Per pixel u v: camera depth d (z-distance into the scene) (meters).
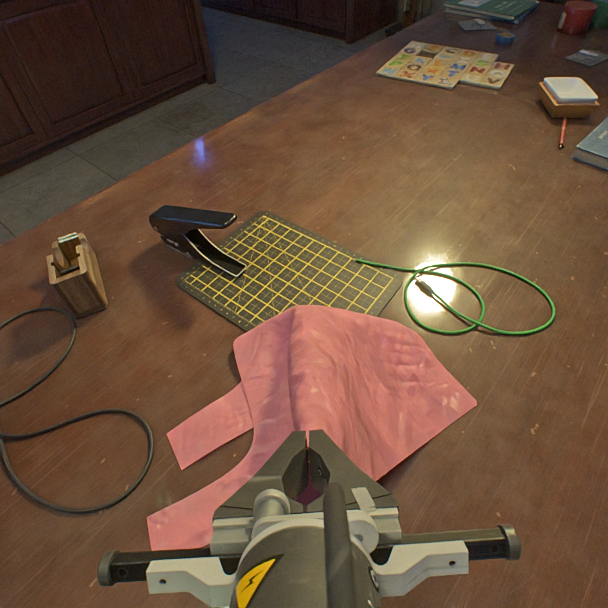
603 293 0.586
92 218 0.750
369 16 3.591
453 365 0.519
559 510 0.406
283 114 0.989
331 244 0.673
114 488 0.438
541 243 0.659
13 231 2.037
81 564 0.392
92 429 0.483
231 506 0.188
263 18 4.092
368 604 0.127
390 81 1.092
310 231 0.696
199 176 0.826
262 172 0.826
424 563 0.159
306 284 0.617
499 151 0.844
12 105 2.226
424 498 0.419
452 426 0.467
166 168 0.851
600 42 1.225
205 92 3.025
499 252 0.649
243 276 0.633
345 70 1.152
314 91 1.068
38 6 2.115
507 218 0.703
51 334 0.578
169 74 2.848
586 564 0.375
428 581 0.372
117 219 0.745
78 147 2.566
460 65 1.124
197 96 2.985
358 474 0.204
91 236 0.717
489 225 0.693
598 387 0.491
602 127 0.846
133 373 0.531
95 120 2.602
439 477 0.432
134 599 0.373
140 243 0.699
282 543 0.142
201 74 3.036
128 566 0.170
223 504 0.190
